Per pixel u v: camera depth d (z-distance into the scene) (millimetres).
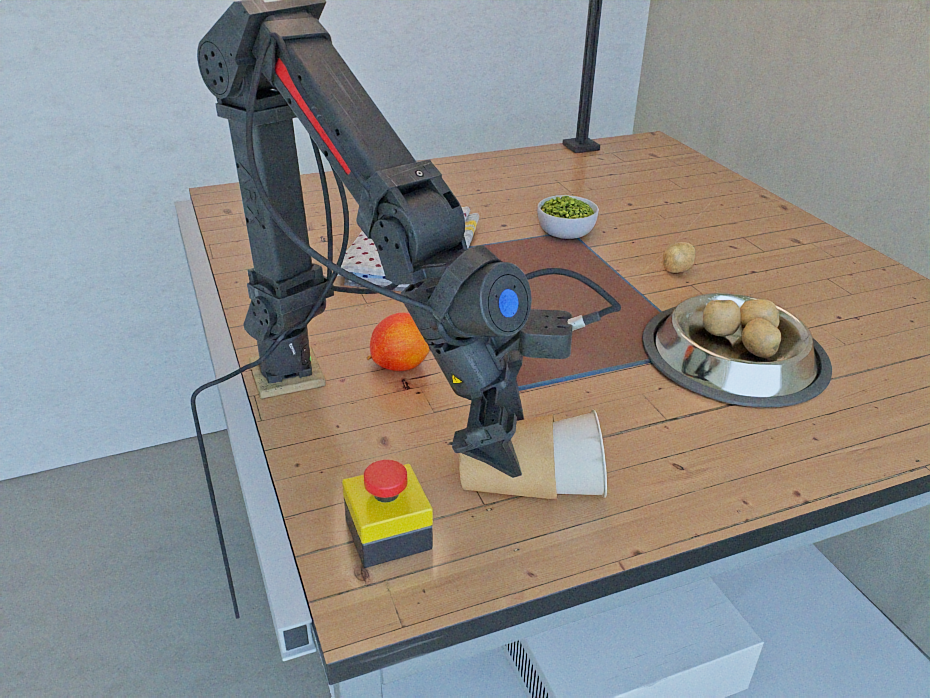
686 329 1064
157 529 1855
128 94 1641
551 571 748
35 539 1824
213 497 1058
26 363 1850
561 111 2050
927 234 1412
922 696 1267
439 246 707
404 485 736
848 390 994
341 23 1731
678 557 773
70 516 1885
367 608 710
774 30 1639
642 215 1426
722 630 1226
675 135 2001
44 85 1575
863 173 1510
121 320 1885
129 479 1993
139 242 1806
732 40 1754
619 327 1102
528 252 1289
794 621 1382
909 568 1598
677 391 987
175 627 1633
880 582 1676
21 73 1549
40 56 1547
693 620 1240
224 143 1766
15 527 1854
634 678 1155
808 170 1631
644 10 1994
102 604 1677
